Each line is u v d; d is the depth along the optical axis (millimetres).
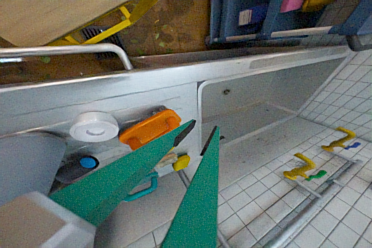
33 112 180
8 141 164
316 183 521
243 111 935
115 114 244
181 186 523
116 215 445
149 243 390
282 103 927
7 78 638
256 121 818
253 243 377
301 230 397
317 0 504
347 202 456
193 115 361
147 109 271
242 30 809
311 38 705
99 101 213
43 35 183
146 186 532
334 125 806
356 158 616
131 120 272
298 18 604
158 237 401
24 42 179
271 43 883
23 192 125
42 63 657
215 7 727
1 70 516
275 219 425
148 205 467
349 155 634
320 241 373
